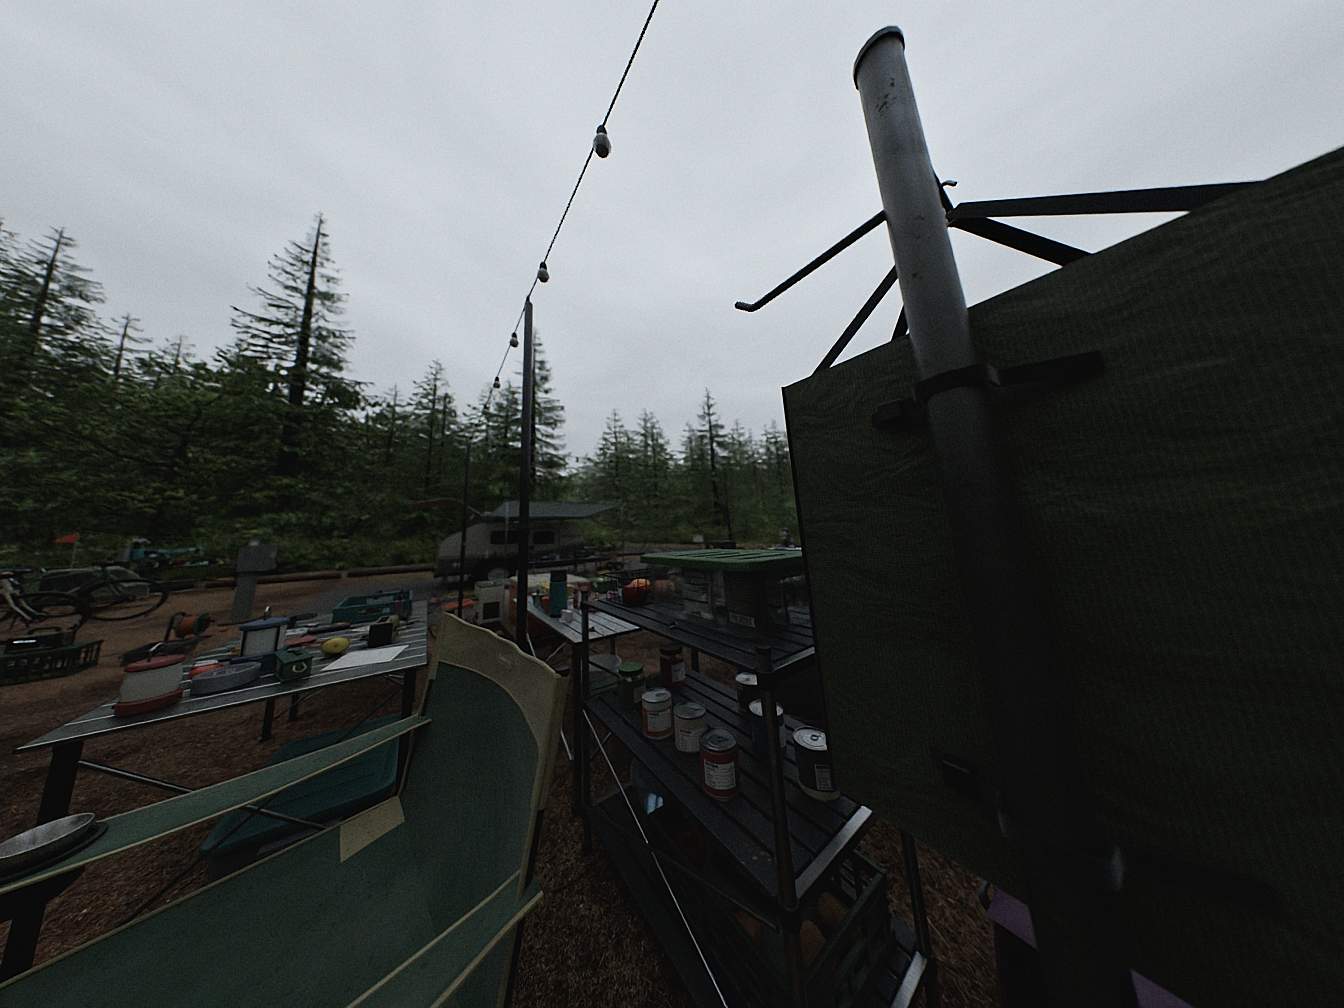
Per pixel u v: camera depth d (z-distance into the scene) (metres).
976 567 0.285
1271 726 0.218
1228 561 0.231
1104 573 0.272
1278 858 0.212
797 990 0.419
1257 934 0.215
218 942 0.514
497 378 1.832
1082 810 0.240
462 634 0.824
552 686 0.459
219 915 0.541
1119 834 0.259
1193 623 0.240
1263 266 0.228
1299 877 0.207
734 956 0.592
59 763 0.648
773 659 0.531
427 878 0.574
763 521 23.751
